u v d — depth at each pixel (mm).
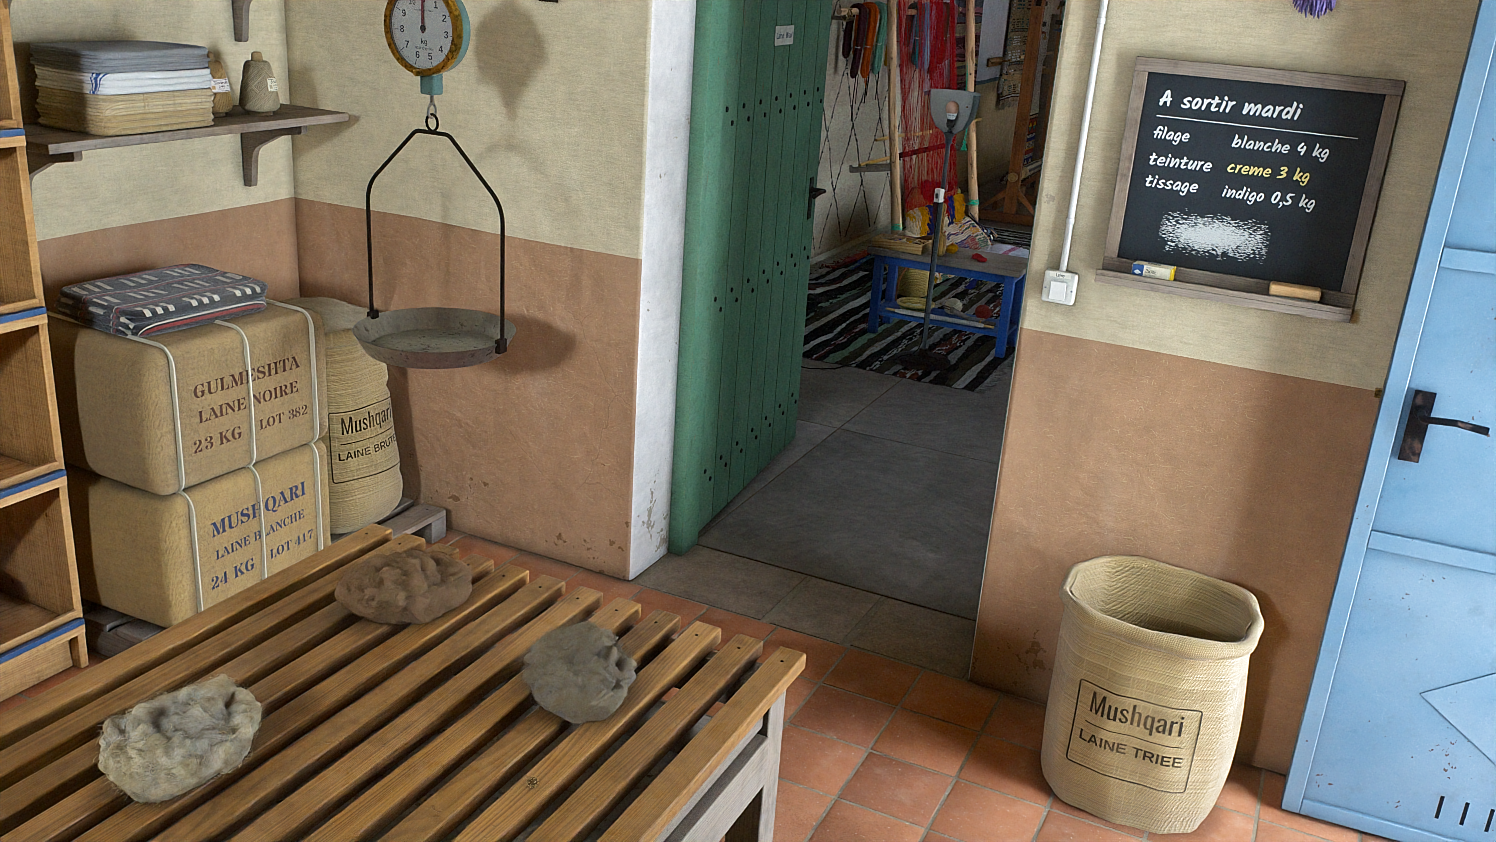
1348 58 2640
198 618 1898
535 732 1682
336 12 3740
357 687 1764
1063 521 3193
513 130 3585
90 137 3017
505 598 2068
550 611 1990
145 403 2990
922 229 7921
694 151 3622
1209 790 2832
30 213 2833
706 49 3519
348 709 1703
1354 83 2627
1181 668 2720
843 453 4985
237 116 3507
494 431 3920
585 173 3522
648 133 3413
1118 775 2853
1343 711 2861
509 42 3511
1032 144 10331
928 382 5911
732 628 3625
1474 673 2728
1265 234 2791
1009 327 6464
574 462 3819
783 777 2981
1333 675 2837
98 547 3193
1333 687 2854
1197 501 3031
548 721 1708
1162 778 2811
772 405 4709
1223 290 2782
